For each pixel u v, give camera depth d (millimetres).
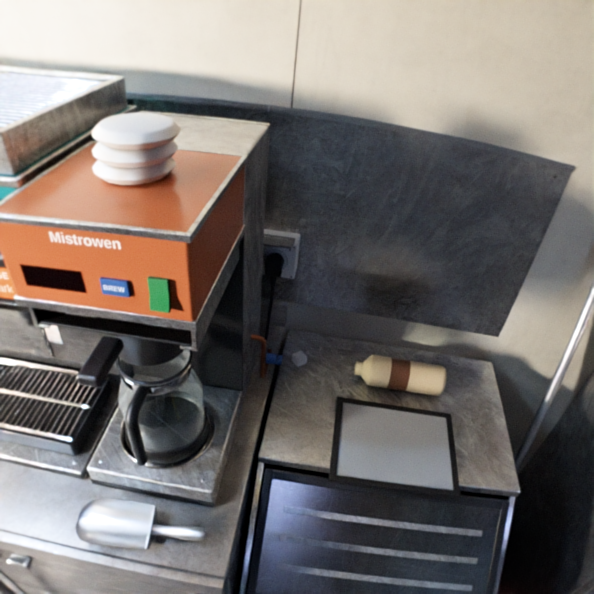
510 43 671
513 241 924
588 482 1086
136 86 770
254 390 962
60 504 719
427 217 911
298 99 773
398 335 1134
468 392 1010
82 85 629
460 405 978
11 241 426
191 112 800
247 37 704
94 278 452
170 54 729
